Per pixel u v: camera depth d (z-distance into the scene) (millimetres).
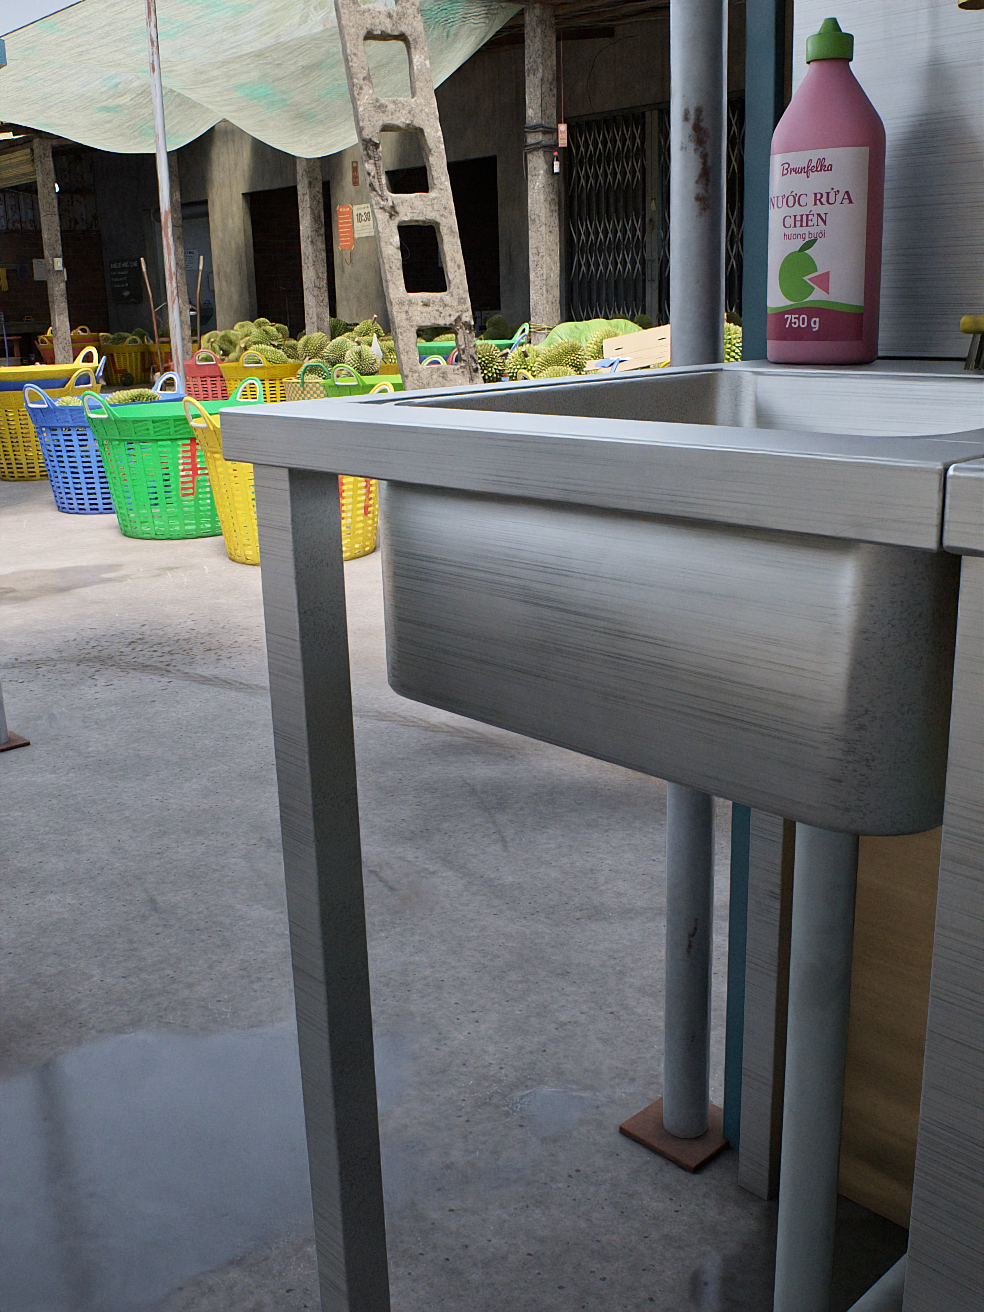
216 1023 1571
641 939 1747
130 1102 1415
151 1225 1220
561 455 532
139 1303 1122
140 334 15319
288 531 715
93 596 3953
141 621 3616
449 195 5356
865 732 527
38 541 4942
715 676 573
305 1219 1225
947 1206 478
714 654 571
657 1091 1409
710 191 1073
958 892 449
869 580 510
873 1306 1028
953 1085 466
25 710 2836
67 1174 1296
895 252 993
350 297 14745
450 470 586
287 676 746
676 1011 1282
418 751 2506
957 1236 478
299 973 807
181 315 11081
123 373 14935
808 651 533
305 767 752
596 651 624
